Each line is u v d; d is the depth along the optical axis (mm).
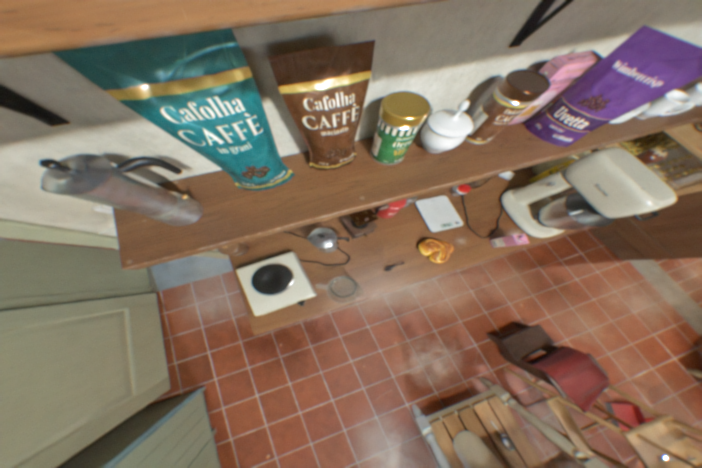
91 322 1109
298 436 1298
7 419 758
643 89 312
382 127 318
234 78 191
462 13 246
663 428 916
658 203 535
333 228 839
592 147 452
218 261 1646
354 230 735
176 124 210
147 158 237
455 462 1136
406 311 1571
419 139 433
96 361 1061
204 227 351
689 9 347
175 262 1631
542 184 758
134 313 1335
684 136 685
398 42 257
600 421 990
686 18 366
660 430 913
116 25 69
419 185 395
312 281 765
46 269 1062
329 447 1285
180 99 190
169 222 324
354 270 784
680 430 916
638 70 302
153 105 189
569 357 1144
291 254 735
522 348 1328
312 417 1333
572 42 342
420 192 397
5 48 67
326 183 389
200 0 69
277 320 716
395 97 296
